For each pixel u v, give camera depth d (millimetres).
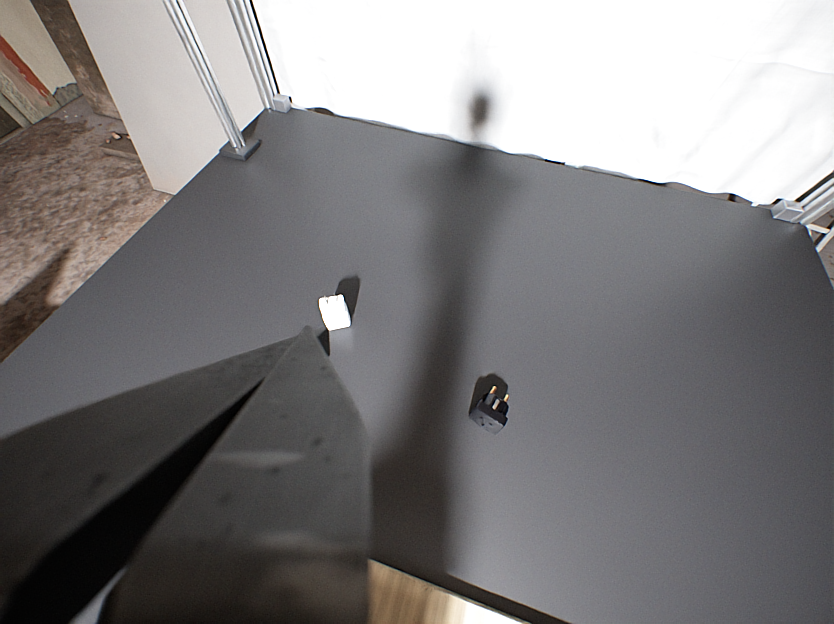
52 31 1815
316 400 52
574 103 610
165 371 443
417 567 343
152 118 1491
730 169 624
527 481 388
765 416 436
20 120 2004
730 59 499
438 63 631
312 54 695
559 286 537
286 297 510
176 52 1268
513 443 409
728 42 487
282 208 610
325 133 737
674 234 606
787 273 565
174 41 1243
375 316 497
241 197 622
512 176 678
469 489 382
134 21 1237
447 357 466
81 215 1667
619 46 527
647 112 593
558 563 348
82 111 2142
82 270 1493
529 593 335
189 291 510
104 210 1690
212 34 1189
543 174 685
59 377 435
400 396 435
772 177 617
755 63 496
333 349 467
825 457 412
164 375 441
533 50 563
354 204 622
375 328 487
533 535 361
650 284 544
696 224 621
